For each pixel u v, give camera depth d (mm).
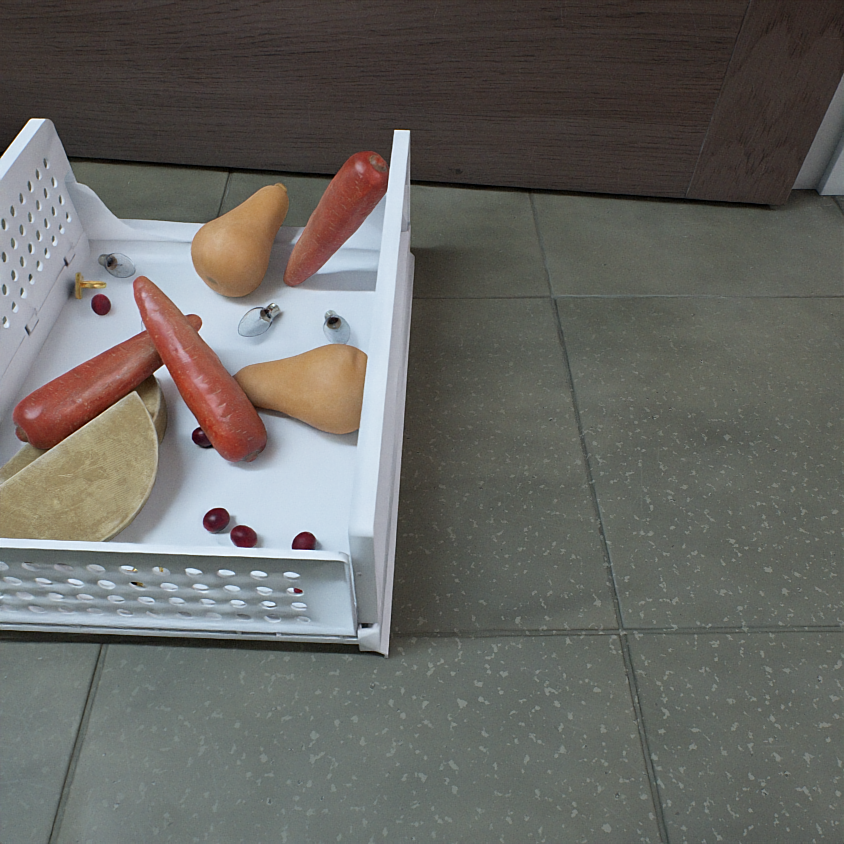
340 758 424
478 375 623
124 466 490
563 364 633
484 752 428
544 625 478
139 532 506
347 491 530
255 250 632
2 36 725
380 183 571
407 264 667
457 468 559
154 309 530
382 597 461
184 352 524
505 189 806
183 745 428
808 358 642
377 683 453
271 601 414
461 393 610
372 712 442
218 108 760
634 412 599
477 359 635
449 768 422
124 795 410
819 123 709
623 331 661
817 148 777
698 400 608
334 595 406
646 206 789
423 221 765
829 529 529
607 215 777
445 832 401
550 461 565
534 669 460
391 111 744
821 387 620
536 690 451
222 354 619
